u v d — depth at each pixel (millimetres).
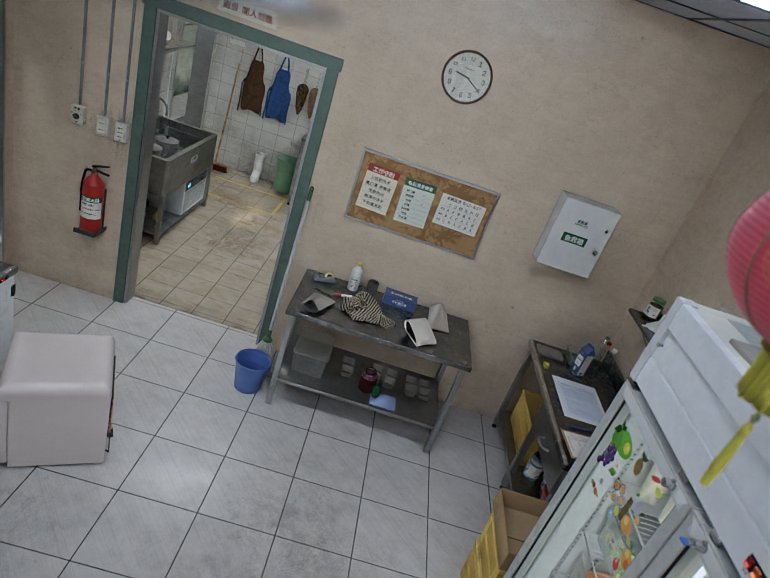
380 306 3865
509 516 2896
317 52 3396
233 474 3238
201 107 7086
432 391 4142
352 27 3340
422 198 3737
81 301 4158
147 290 4531
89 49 3522
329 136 3626
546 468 3153
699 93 3338
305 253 3995
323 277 3898
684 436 1662
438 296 4053
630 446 1920
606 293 3934
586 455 2168
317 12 127
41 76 3618
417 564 3101
